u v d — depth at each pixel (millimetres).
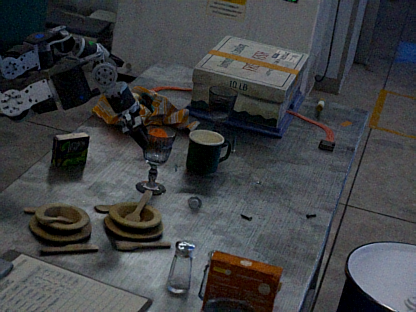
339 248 4149
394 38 7625
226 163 2535
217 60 2849
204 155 2422
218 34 5358
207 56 2869
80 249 1985
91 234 2065
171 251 2056
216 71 2752
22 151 4516
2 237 1989
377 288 2434
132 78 5710
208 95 2777
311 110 3029
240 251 2107
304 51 5266
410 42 7597
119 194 2264
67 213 2082
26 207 2112
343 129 2919
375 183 4869
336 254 4093
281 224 2261
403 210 4622
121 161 2436
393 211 4593
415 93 6379
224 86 2748
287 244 2173
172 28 5415
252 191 2402
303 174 2553
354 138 2865
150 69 3133
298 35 5244
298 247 2169
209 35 5374
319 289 3808
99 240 2047
